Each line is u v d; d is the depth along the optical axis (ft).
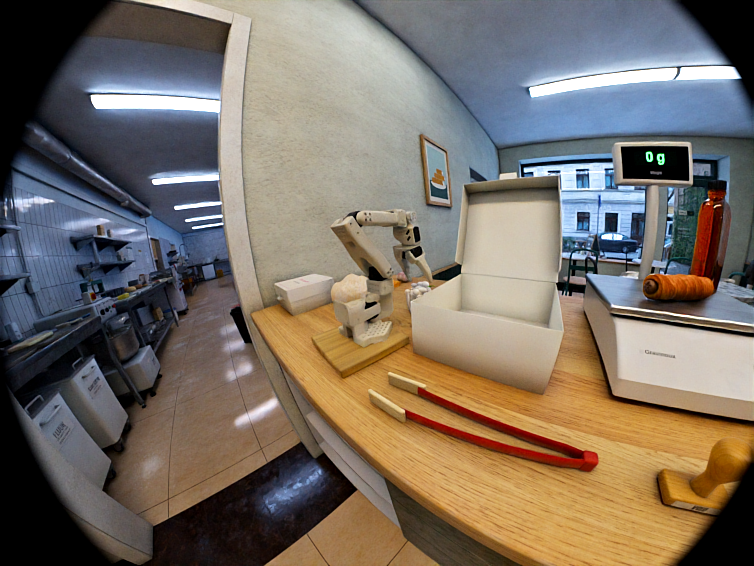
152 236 10.519
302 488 2.068
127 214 6.432
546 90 4.079
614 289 0.781
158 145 4.088
